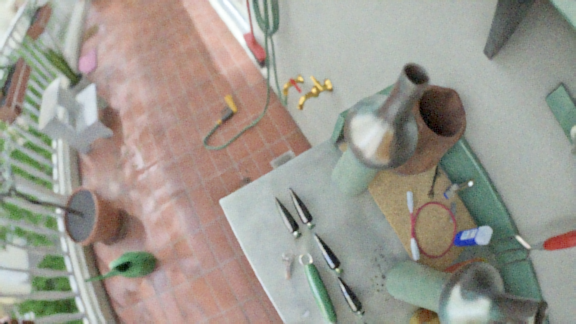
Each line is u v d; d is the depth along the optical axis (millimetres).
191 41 1873
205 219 1290
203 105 1593
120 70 1812
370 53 555
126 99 1667
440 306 191
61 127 1168
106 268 1161
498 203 336
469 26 274
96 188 1378
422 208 438
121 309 1060
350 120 263
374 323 359
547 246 201
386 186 461
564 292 176
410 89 170
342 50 662
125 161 1452
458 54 324
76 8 2225
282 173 486
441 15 313
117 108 1639
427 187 454
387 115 216
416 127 246
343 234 433
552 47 152
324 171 484
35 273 676
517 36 201
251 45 1343
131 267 1001
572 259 168
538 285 249
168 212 1310
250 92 1616
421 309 359
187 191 1358
